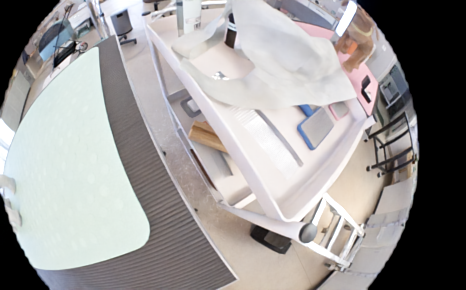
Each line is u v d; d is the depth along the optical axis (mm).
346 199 895
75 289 68
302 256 760
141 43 1285
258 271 734
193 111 515
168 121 1004
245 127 197
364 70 396
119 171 130
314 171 184
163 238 118
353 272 334
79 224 107
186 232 121
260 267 744
